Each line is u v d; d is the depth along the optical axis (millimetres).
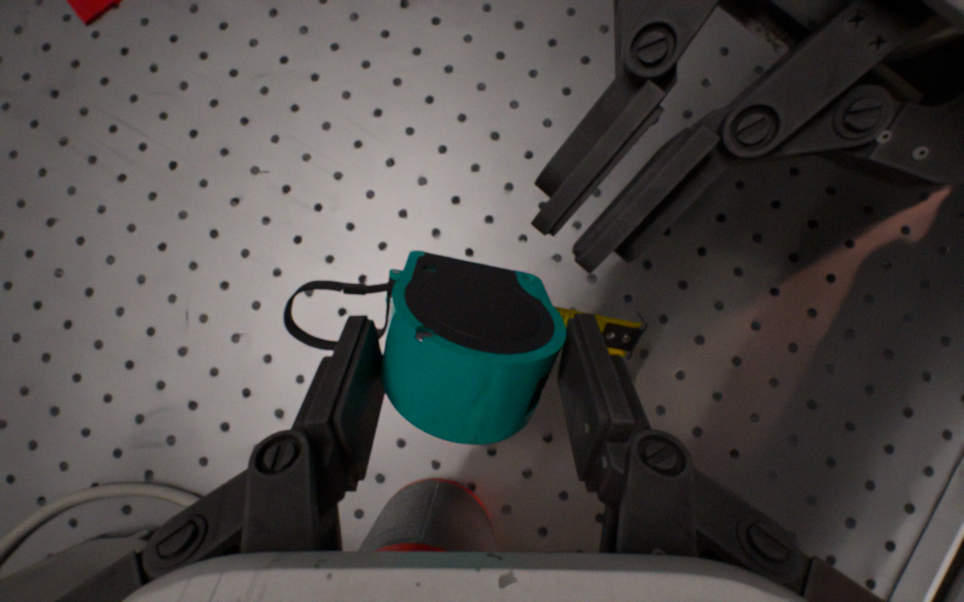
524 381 97
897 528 223
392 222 247
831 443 228
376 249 246
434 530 169
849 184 240
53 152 258
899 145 82
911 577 216
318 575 51
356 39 258
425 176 249
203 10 263
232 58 259
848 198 239
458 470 234
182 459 240
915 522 223
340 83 256
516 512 231
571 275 241
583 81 250
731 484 228
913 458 226
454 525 179
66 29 265
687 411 232
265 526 69
